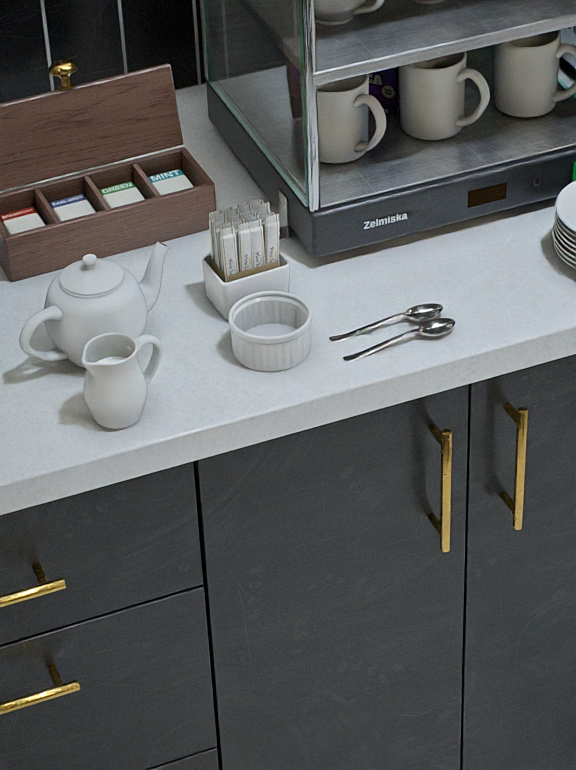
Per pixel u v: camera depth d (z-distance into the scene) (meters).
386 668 2.417
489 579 2.398
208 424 2.069
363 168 2.317
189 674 2.293
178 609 2.229
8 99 2.557
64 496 2.044
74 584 2.150
